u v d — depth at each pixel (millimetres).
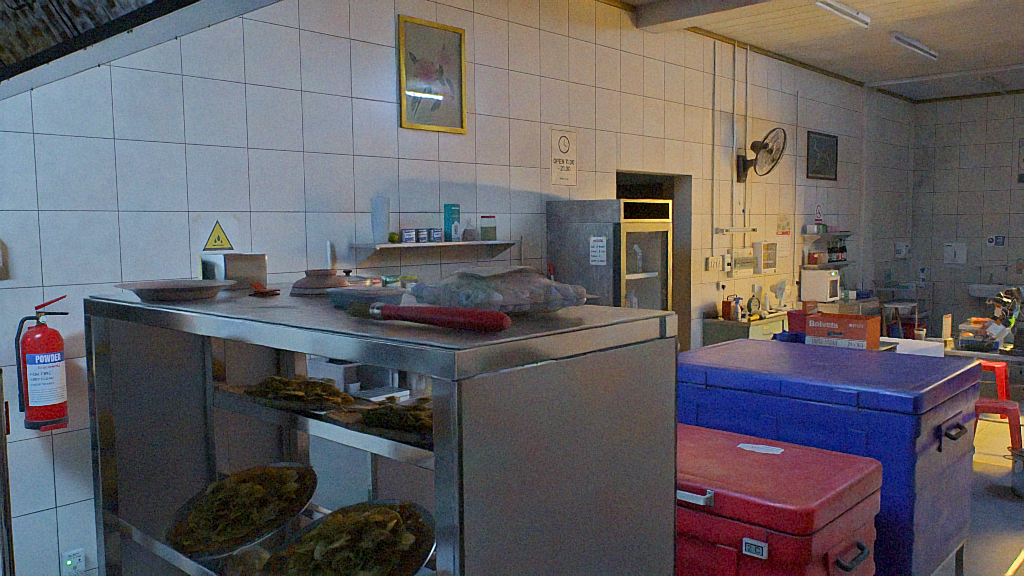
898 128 10634
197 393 2054
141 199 3510
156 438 1982
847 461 2620
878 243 10305
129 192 3472
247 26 3831
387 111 4464
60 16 1401
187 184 3658
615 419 1271
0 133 3109
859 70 8801
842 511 2370
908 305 9105
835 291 8587
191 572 1636
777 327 7232
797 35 7114
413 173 4622
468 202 4955
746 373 3320
